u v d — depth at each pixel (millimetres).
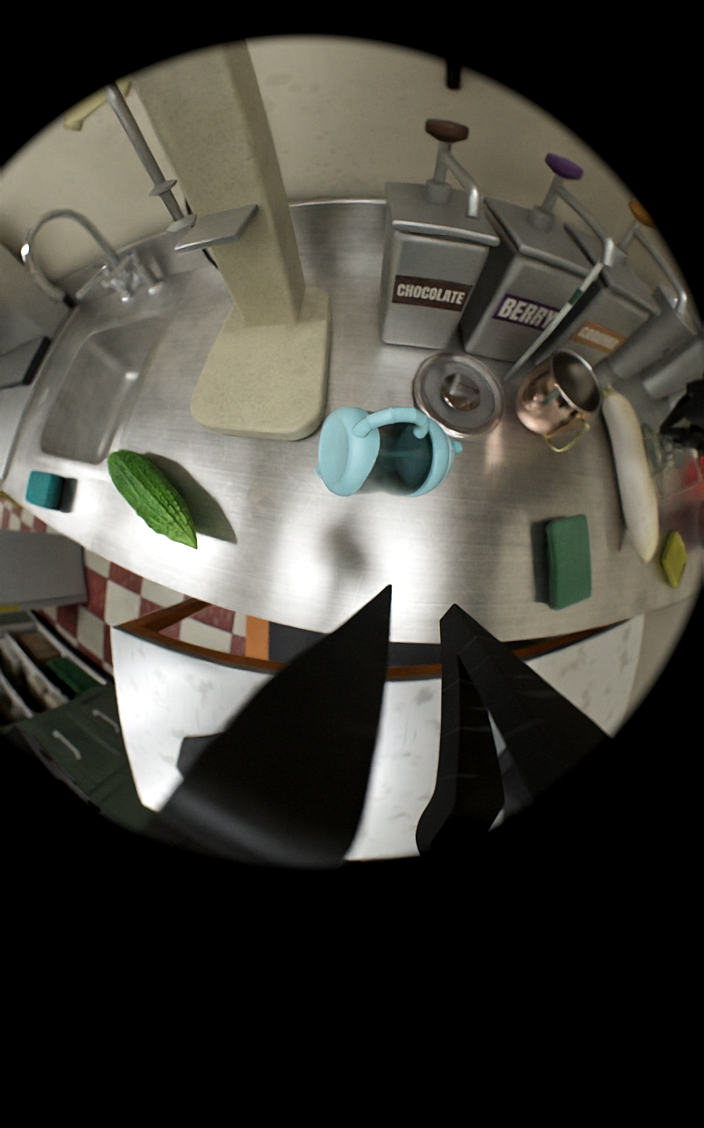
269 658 724
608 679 147
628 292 111
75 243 374
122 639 295
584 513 218
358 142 219
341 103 161
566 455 245
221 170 130
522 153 146
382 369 320
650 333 157
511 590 216
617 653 159
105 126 143
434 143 191
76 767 300
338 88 138
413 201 172
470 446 273
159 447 338
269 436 289
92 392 542
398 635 225
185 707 252
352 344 339
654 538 140
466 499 256
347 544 264
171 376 375
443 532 251
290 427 270
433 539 250
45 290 261
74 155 171
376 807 160
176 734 236
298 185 306
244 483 302
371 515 269
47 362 500
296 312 297
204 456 321
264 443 313
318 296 325
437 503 261
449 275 200
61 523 332
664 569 148
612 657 160
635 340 190
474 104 109
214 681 264
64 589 1039
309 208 326
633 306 120
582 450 241
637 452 178
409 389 306
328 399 318
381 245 375
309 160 259
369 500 274
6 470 412
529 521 234
